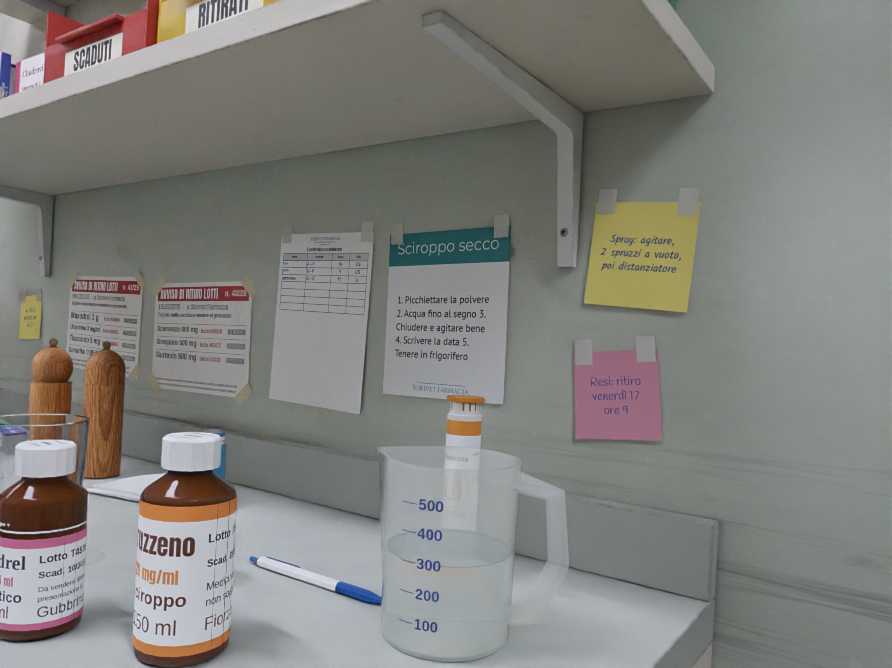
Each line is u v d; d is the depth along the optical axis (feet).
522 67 1.706
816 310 1.666
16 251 4.074
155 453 3.080
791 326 1.696
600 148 1.998
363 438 2.475
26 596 1.309
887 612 1.561
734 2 1.799
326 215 2.620
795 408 1.685
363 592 1.611
